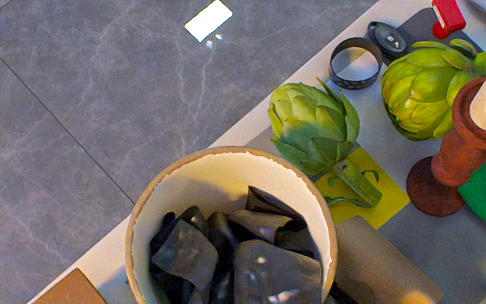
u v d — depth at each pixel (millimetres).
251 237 818
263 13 1880
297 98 880
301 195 769
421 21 1022
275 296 725
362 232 860
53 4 1899
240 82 1816
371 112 978
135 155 1757
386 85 913
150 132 1776
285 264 740
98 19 1882
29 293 1651
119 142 1769
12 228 1702
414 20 1023
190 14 1883
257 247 755
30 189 1732
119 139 1771
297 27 1865
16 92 1817
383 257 838
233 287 756
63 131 1780
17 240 1692
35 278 1662
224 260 814
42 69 1837
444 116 883
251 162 773
